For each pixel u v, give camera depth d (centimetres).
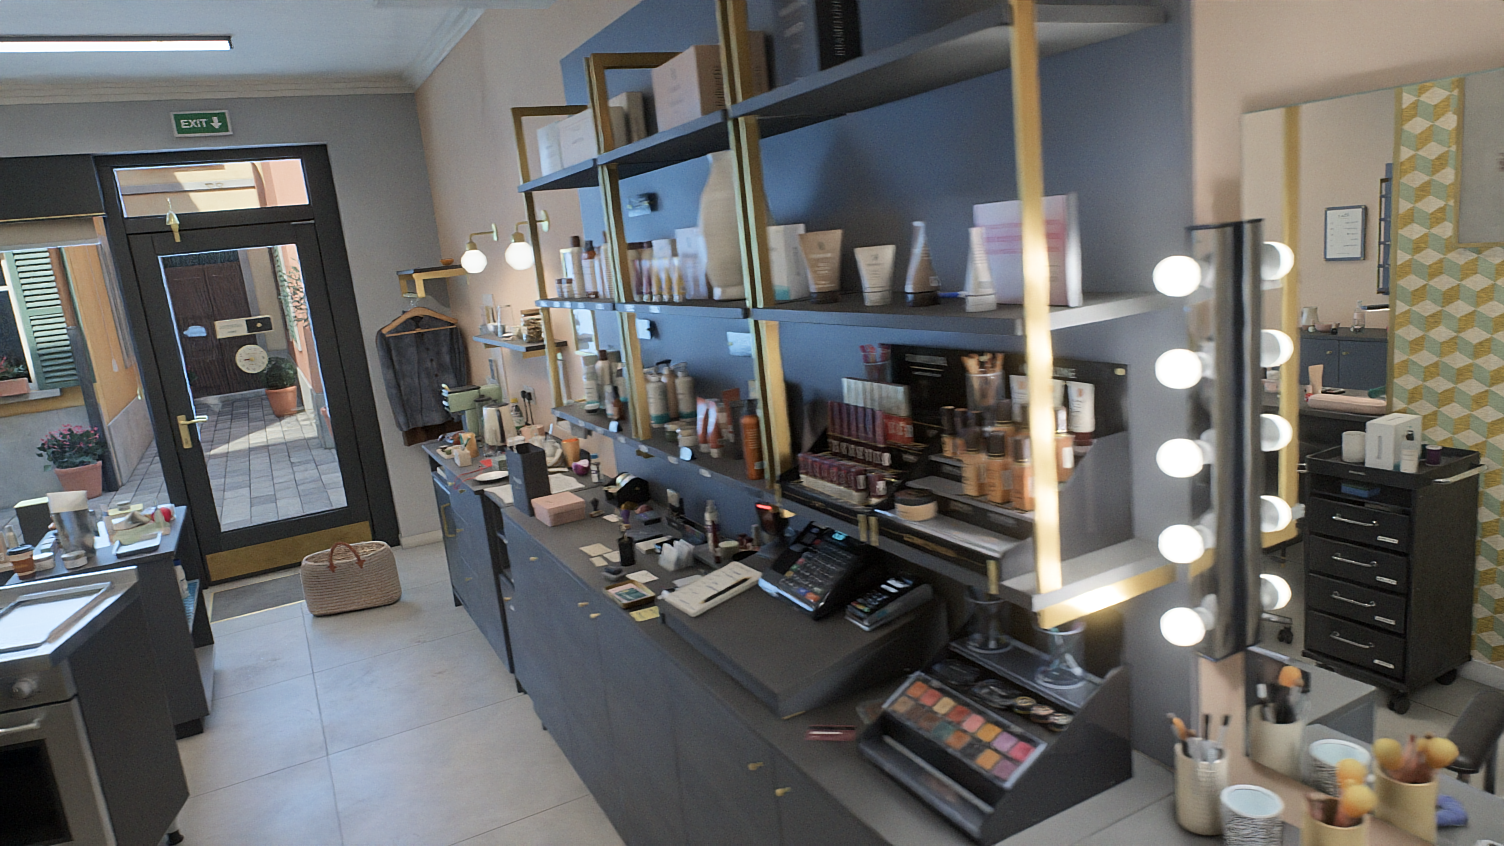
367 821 321.4
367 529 632.0
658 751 233.5
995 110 156.9
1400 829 120.8
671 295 231.7
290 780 353.3
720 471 216.1
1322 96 112.5
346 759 364.3
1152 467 142.1
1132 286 139.2
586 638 275.6
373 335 605.6
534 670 353.2
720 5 177.8
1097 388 146.1
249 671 457.8
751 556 238.7
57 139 518.5
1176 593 142.5
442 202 584.1
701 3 239.4
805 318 168.1
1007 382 163.5
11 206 514.5
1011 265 137.6
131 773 287.7
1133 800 143.3
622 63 244.0
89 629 275.1
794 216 218.9
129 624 300.2
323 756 368.5
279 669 456.4
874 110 185.3
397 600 534.7
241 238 576.6
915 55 131.0
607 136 244.7
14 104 508.1
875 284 162.4
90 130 524.7
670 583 255.5
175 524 424.1
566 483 377.8
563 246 384.5
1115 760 146.4
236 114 555.4
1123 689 145.1
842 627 193.2
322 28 454.5
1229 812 126.2
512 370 503.2
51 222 529.9
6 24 395.0
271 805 337.7
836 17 164.6
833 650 185.7
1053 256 129.8
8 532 528.8
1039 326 122.8
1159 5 126.9
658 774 237.2
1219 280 123.1
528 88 386.5
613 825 289.0
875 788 153.3
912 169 178.5
